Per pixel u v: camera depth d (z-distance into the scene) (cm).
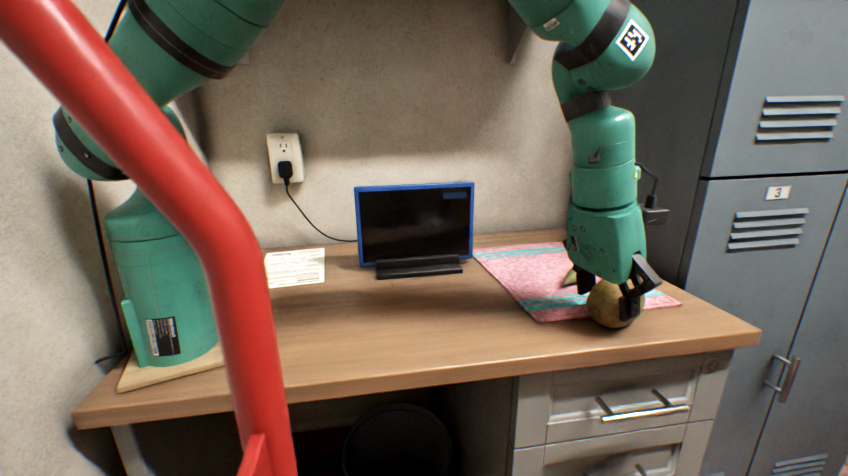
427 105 90.1
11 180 37.6
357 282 71.7
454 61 88.0
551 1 33.1
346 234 96.9
